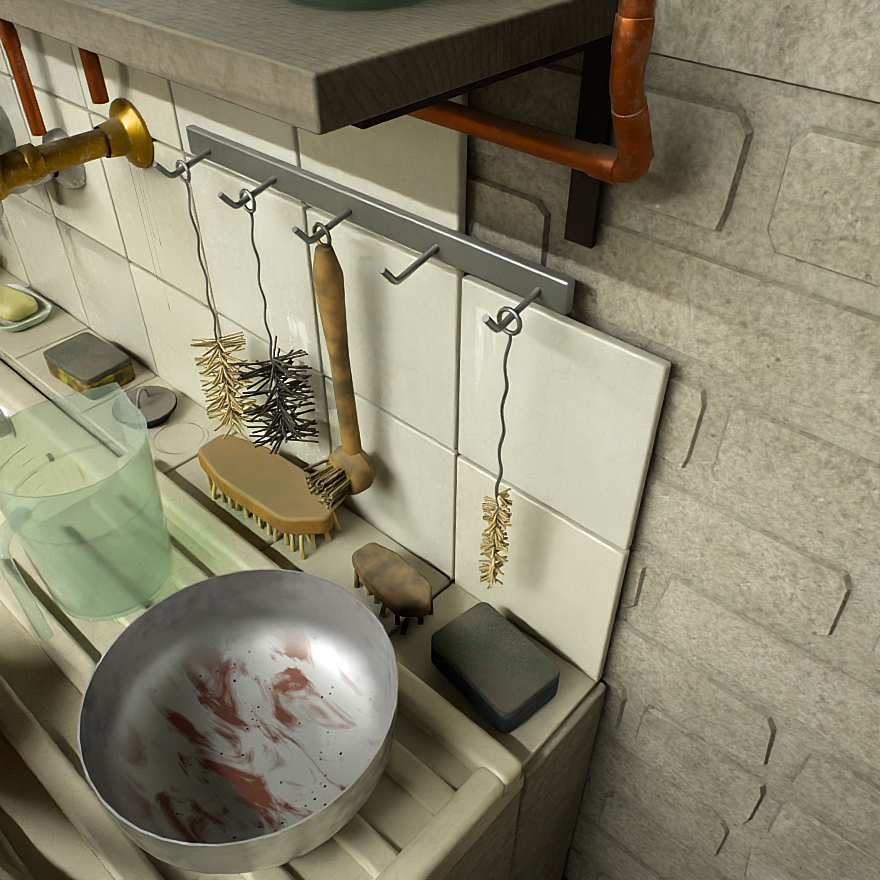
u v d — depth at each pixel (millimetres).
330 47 279
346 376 622
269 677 618
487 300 522
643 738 658
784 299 398
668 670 595
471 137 480
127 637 563
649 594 575
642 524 541
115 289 919
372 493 745
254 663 623
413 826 550
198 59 293
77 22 337
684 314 440
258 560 706
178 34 295
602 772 728
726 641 540
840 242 367
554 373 513
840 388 401
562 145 395
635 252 443
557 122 435
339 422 656
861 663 477
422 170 505
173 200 734
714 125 379
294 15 312
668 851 716
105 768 530
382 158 524
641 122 346
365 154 533
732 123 373
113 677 557
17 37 748
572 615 623
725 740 590
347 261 602
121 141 704
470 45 302
